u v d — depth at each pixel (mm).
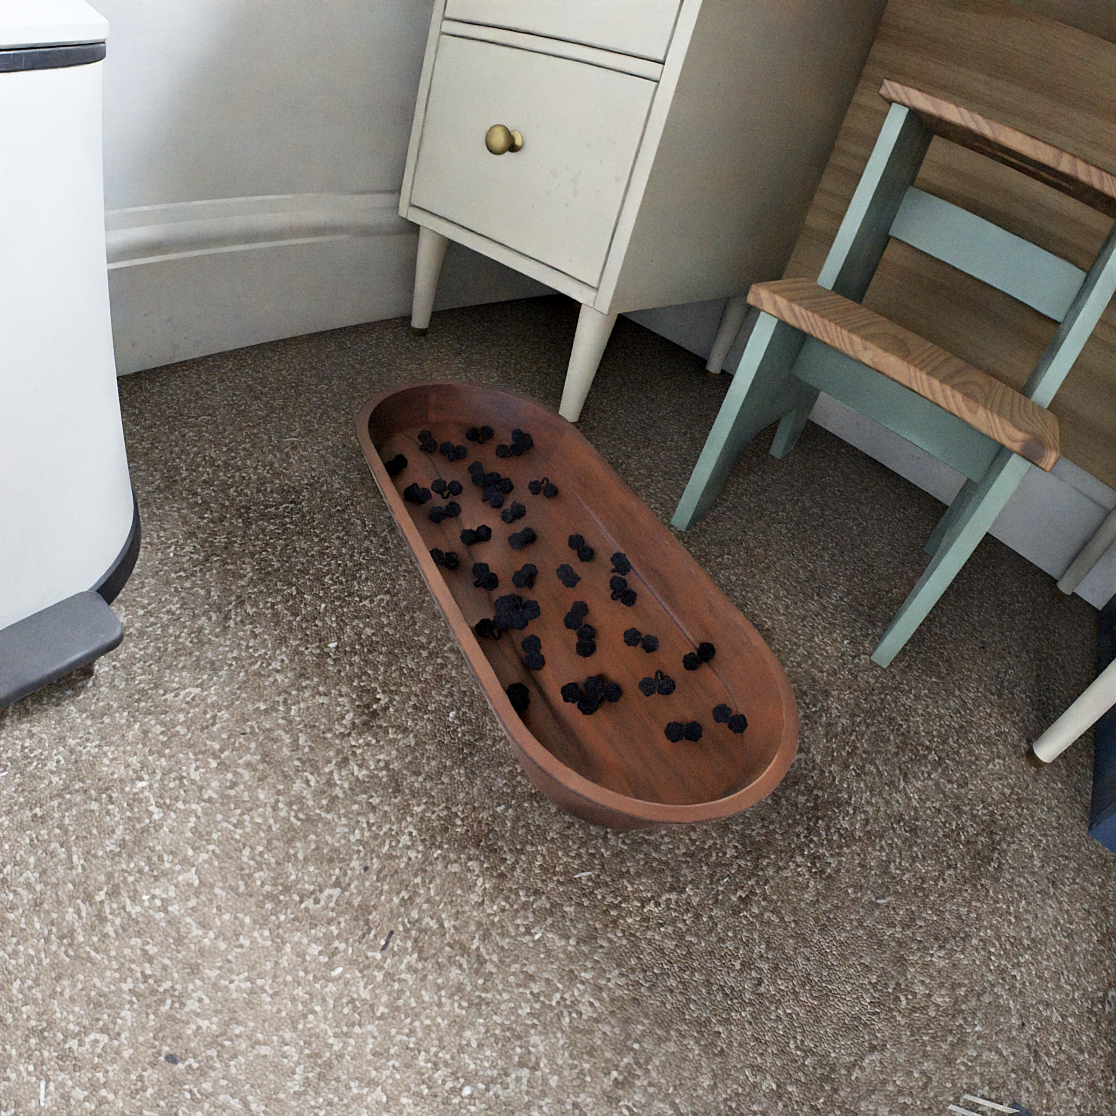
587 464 579
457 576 474
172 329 643
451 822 365
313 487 563
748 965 332
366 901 317
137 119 502
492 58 587
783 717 394
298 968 281
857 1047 301
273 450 589
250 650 419
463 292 947
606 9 495
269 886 308
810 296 533
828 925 360
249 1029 253
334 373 724
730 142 597
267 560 484
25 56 203
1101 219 601
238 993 264
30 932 250
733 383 560
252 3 507
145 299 599
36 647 323
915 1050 303
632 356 969
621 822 347
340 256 753
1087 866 427
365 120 683
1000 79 610
